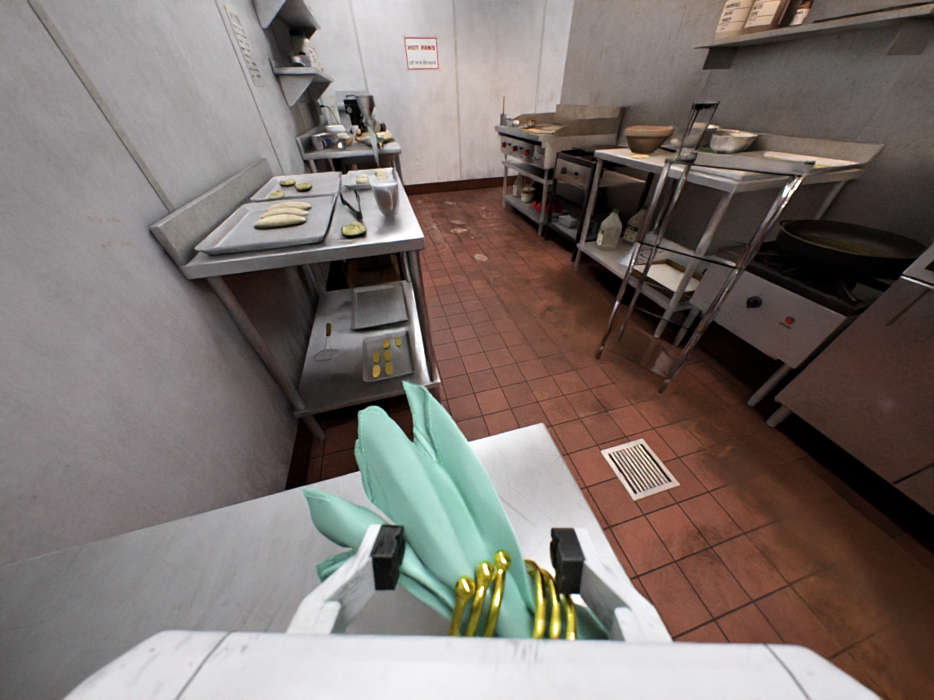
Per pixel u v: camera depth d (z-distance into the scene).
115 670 0.074
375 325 1.613
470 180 4.825
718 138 1.764
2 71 0.470
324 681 0.072
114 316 0.570
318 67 2.839
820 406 1.140
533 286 2.417
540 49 4.016
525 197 3.664
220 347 0.862
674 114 2.248
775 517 1.087
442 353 1.817
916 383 0.908
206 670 0.074
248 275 1.103
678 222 2.387
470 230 3.441
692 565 0.983
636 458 1.269
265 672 0.074
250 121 1.410
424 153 4.416
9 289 0.426
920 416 0.913
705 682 0.072
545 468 0.327
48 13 0.561
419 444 0.168
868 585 0.933
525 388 1.587
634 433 1.365
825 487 1.162
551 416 1.447
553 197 2.868
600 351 1.699
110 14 0.707
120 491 0.518
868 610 0.890
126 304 0.599
